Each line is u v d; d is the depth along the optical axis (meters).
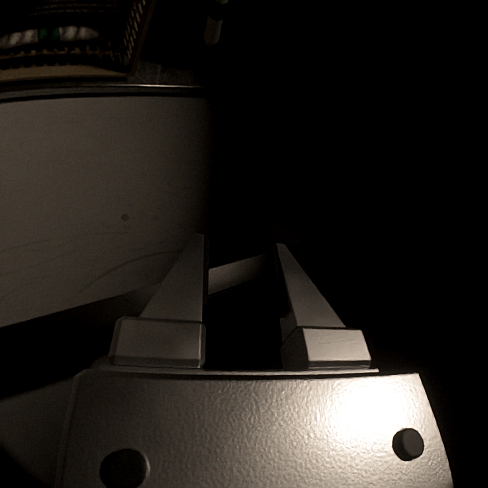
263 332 0.506
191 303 0.076
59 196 0.496
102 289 0.519
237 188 0.684
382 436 0.051
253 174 0.711
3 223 0.446
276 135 0.698
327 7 0.464
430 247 0.638
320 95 0.701
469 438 0.406
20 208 0.462
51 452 0.439
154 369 0.061
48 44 0.460
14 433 0.413
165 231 0.588
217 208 0.652
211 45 0.523
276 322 0.518
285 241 0.521
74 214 0.506
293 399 0.052
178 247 0.598
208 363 0.606
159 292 0.076
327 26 0.932
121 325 0.065
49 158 0.491
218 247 0.644
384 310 0.916
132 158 0.568
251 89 0.734
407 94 0.800
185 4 0.438
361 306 0.861
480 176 0.994
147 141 0.587
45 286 0.472
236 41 0.573
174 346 0.065
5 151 0.454
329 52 0.523
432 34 0.486
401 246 0.560
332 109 0.832
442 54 0.574
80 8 0.403
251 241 0.625
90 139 0.530
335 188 0.853
